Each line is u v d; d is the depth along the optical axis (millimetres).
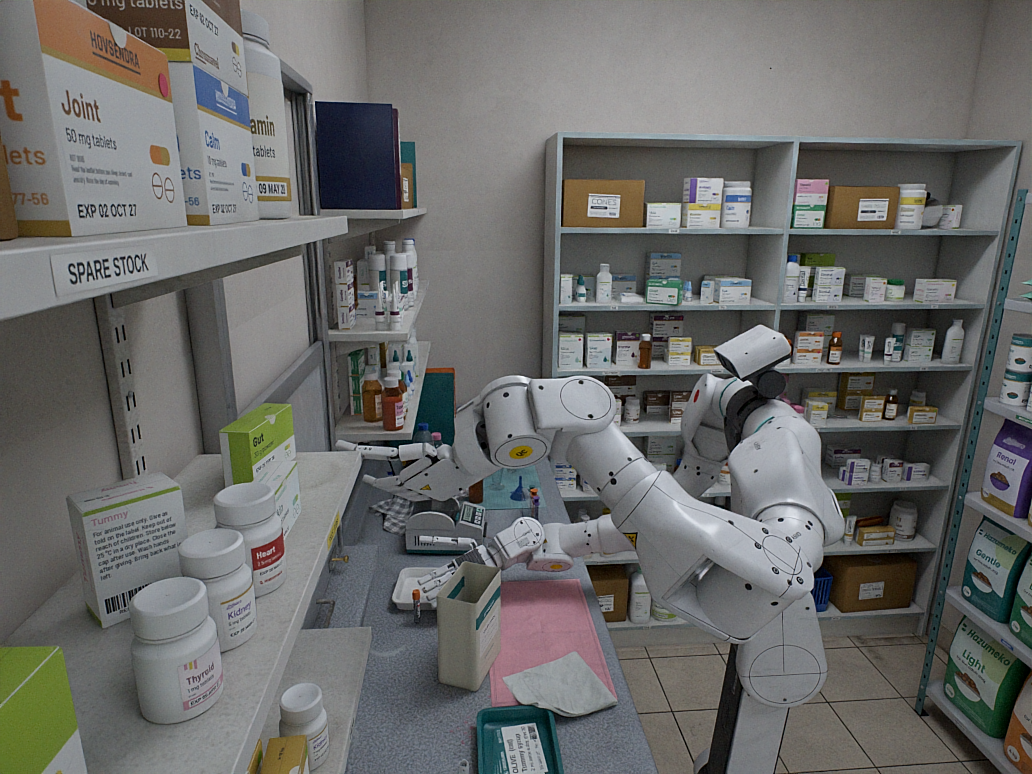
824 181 2342
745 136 2248
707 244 2632
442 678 1273
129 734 364
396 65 2376
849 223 2389
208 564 415
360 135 1421
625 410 2600
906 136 2608
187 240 294
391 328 1532
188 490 672
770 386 1121
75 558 547
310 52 1457
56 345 526
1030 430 2014
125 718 375
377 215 1432
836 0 2452
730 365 1138
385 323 1581
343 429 1587
